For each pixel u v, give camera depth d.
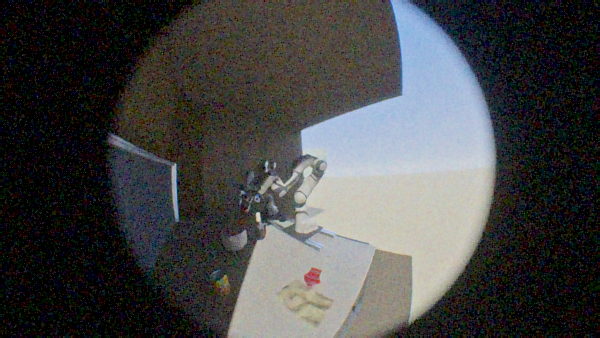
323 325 0.188
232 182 1.581
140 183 0.332
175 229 0.713
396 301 0.504
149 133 0.510
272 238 0.847
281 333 0.159
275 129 2.285
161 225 0.516
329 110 1.886
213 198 1.346
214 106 1.418
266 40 0.640
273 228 1.033
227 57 0.718
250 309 0.244
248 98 1.399
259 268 0.499
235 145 1.667
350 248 0.646
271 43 0.674
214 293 0.274
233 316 0.194
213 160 1.405
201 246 0.597
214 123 1.434
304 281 0.417
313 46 0.727
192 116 1.194
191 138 1.191
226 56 0.704
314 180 0.925
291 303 0.283
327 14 0.443
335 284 0.379
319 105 1.725
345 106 1.739
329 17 0.465
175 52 0.452
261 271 0.477
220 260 0.508
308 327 0.185
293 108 1.792
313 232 0.862
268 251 0.669
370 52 0.718
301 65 0.943
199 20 0.315
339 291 0.335
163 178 0.684
